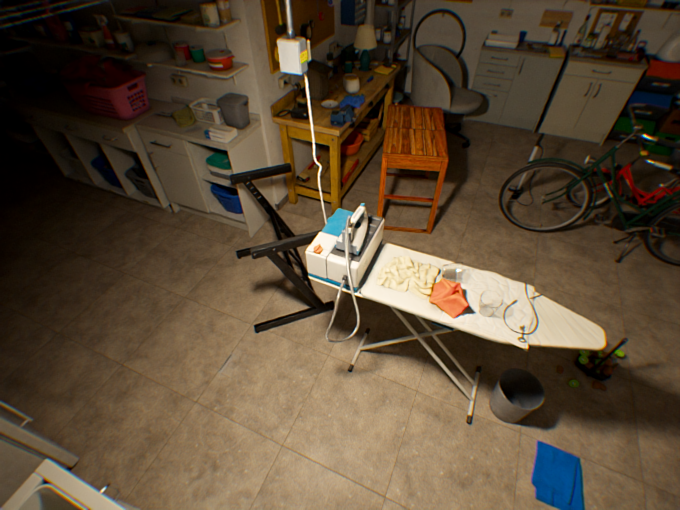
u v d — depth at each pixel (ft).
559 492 6.121
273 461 6.492
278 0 7.995
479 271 5.798
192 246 10.381
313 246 5.457
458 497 6.093
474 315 5.209
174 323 8.555
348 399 7.266
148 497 6.120
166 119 9.432
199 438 6.769
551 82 13.533
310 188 12.335
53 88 10.791
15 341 8.242
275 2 8.301
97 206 11.710
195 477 6.323
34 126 11.116
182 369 7.738
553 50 13.203
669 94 12.830
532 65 13.419
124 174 11.196
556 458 6.456
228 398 7.295
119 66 9.380
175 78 9.401
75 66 8.844
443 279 5.303
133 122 9.395
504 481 6.252
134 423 6.965
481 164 13.327
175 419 7.013
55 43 9.524
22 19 9.607
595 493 6.122
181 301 9.008
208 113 9.158
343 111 8.853
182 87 9.697
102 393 7.382
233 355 7.963
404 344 8.127
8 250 10.313
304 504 6.038
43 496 3.779
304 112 9.360
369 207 11.589
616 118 13.384
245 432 6.839
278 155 10.525
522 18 13.722
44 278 9.565
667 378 7.533
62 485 3.700
